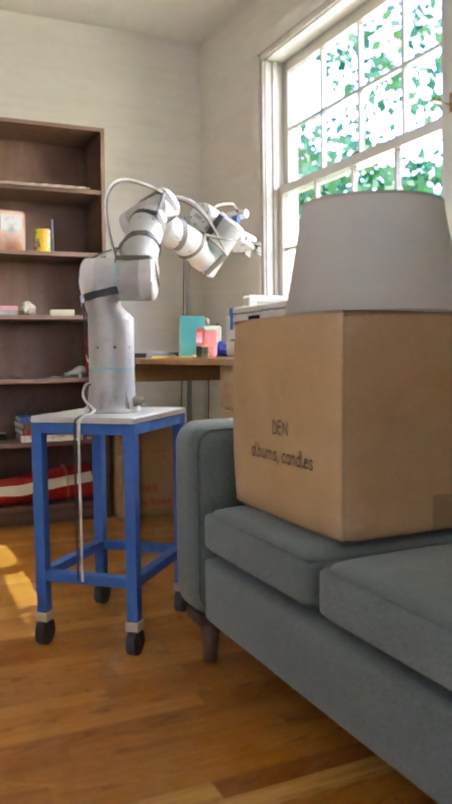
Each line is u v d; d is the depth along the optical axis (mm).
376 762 1377
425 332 1376
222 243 2607
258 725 1525
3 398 3571
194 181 3958
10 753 1420
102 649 1935
